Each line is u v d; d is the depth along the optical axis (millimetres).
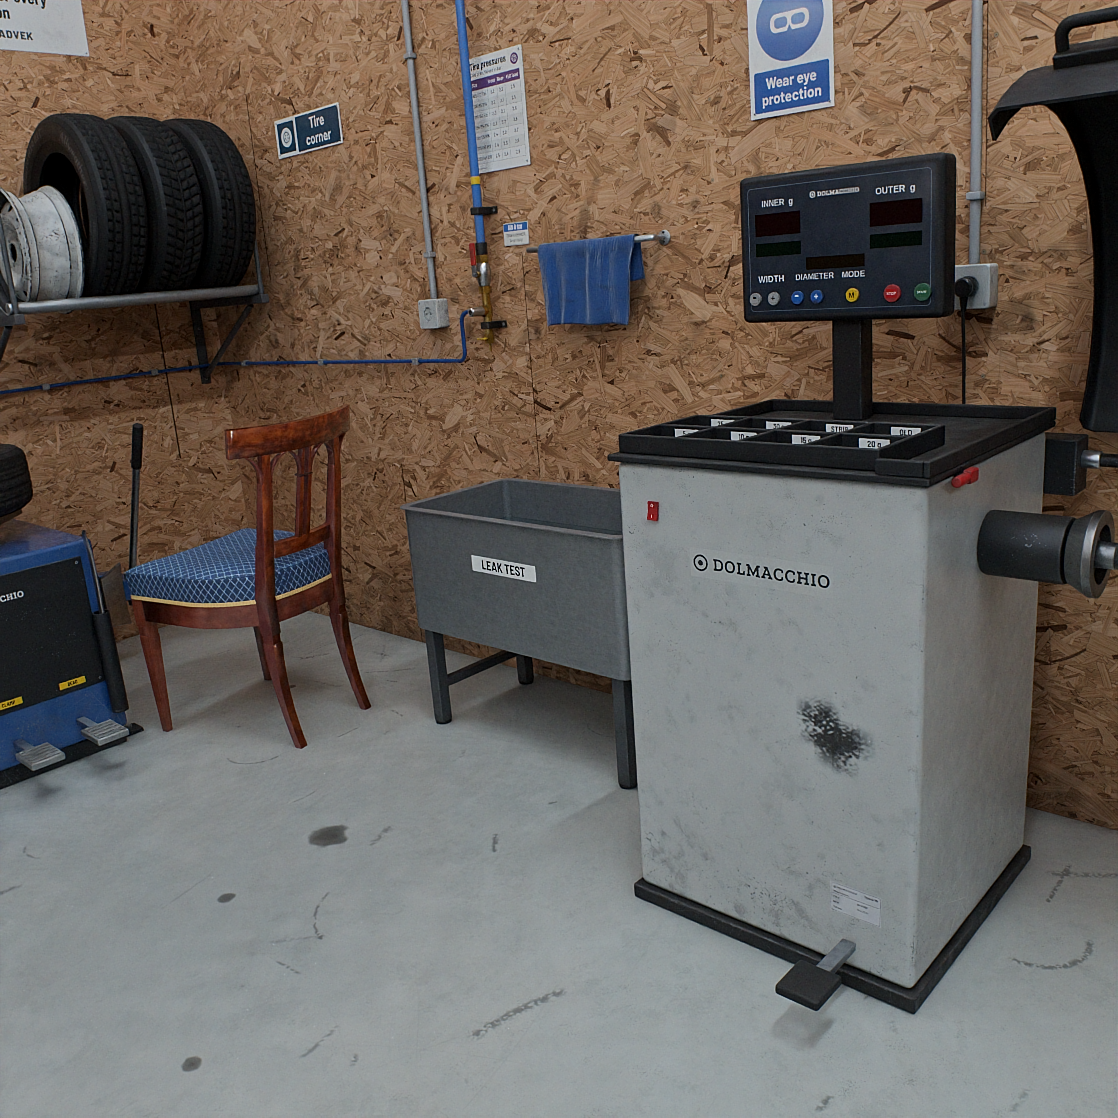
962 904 1732
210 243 3259
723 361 2419
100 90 3465
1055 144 1825
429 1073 1559
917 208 1691
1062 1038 1519
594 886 2018
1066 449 1747
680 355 2498
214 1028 1690
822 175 1789
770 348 2326
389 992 1752
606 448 2732
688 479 1656
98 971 1859
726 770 1751
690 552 1689
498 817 2311
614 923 1896
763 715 1669
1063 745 2086
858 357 1871
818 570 1533
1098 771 2049
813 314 1868
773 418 1795
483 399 3006
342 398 3474
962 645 1569
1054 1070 1459
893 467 1402
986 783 1743
